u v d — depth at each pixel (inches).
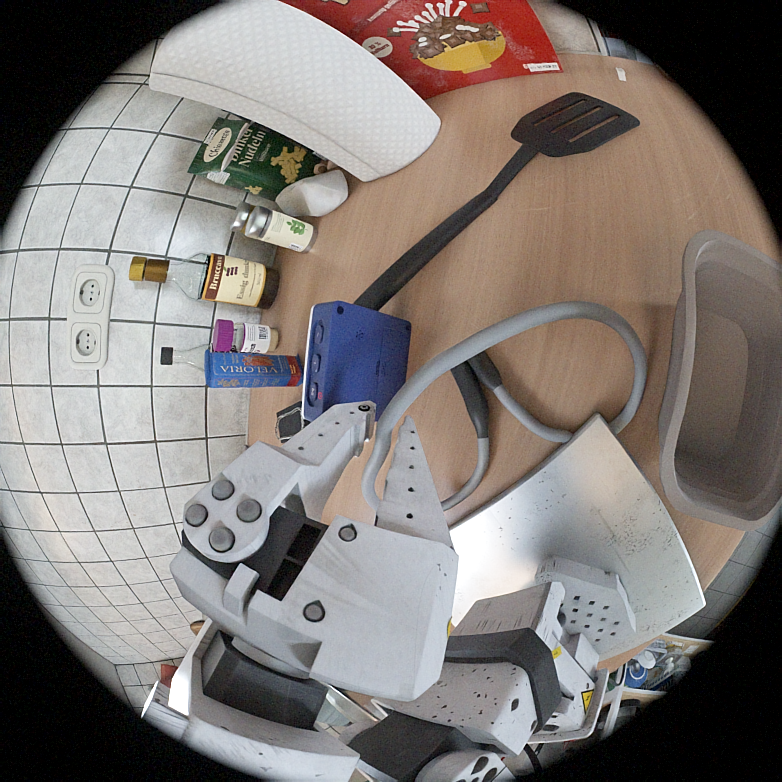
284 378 10.25
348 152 6.57
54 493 4.84
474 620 3.06
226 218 11.35
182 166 7.59
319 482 3.03
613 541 3.11
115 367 8.89
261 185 10.34
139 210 6.99
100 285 6.66
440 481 6.64
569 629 2.78
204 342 13.18
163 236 8.90
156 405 11.54
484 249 5.76
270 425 13.99
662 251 2.72
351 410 4.22
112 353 8.56
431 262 6.84
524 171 4.68
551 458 4.34
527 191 4.75
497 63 3.31
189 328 12.16
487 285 5.77
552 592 2.73
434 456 6.79
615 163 2.88
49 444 4.99
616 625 2.04
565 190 4.07
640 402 3.19
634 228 3.10
